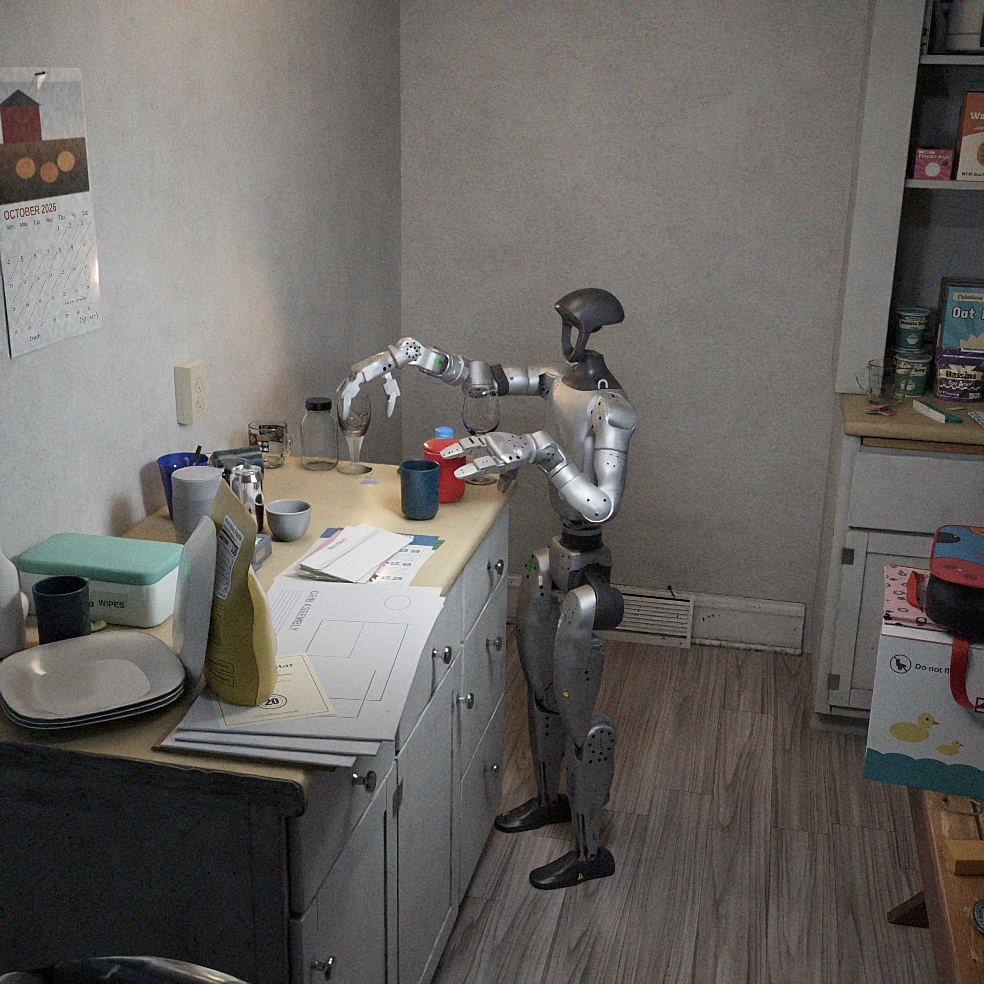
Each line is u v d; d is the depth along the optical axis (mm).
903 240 3639
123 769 1604
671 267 3806
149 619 1963
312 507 2530
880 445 3229
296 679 1774
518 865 2950
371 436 3841
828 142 3604
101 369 2252
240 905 1639
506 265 3914
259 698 1693
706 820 3144
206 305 2646
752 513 3978
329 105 3249
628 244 3813
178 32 2424
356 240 3548
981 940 1973
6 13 1893
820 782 3324
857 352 3438
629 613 4118
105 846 1659
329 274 3357
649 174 3739
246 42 2727
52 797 1654
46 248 2043
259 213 2873
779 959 2652
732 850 3024
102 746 1626
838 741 3532
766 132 3633
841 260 3692
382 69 3642
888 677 2350
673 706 3710
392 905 2081
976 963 1921
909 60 3196
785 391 3842
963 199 3571
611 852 3007
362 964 1953
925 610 2335
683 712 3676
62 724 1629
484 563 2563
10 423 1994
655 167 3729
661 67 3643
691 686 3834
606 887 2877
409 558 2271
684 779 3325
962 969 1907
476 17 3714
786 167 3649
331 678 1780
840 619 3382
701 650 4076
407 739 2094
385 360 2620
